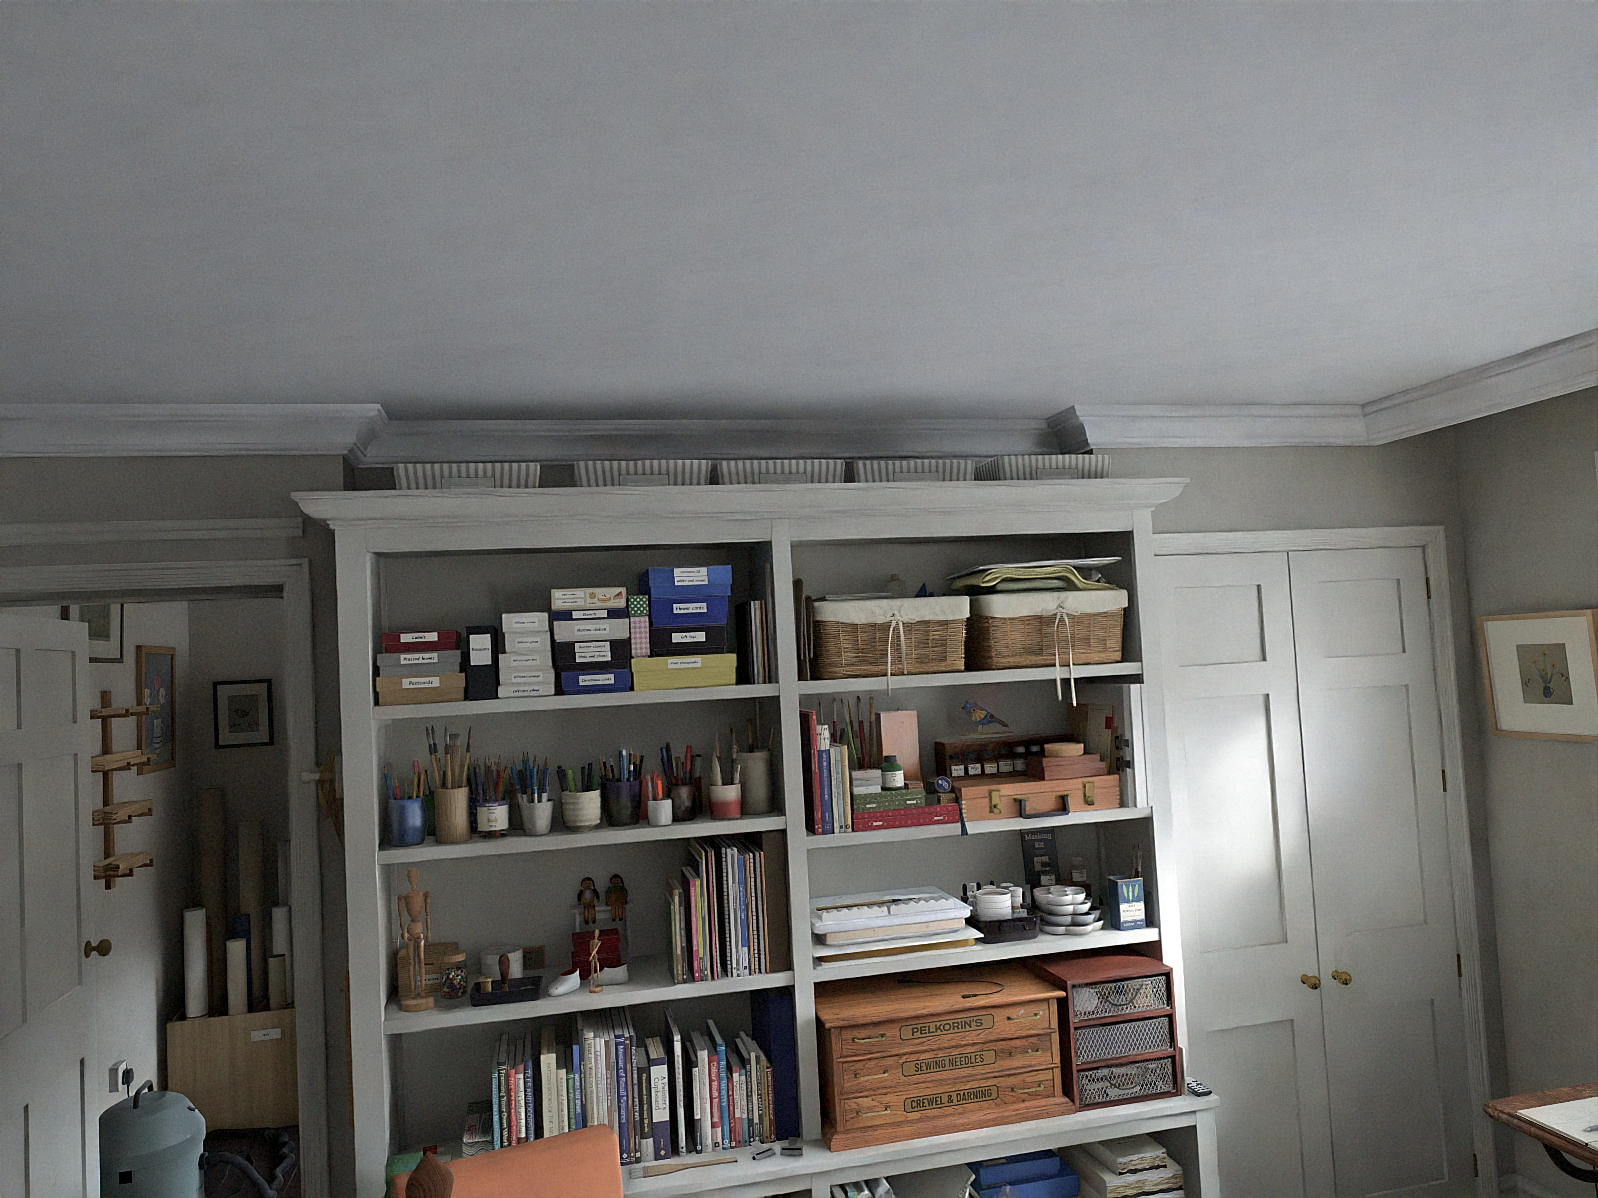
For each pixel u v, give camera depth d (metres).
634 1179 2.348
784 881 2.537
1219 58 1.211
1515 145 1.473
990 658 2.708
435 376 2.318
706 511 2.501
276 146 1.295
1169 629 3.053
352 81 1.164
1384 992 3.138
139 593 2.583
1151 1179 2.608
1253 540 3.109
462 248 1.634
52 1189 3.088
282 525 2.530
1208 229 1.717
